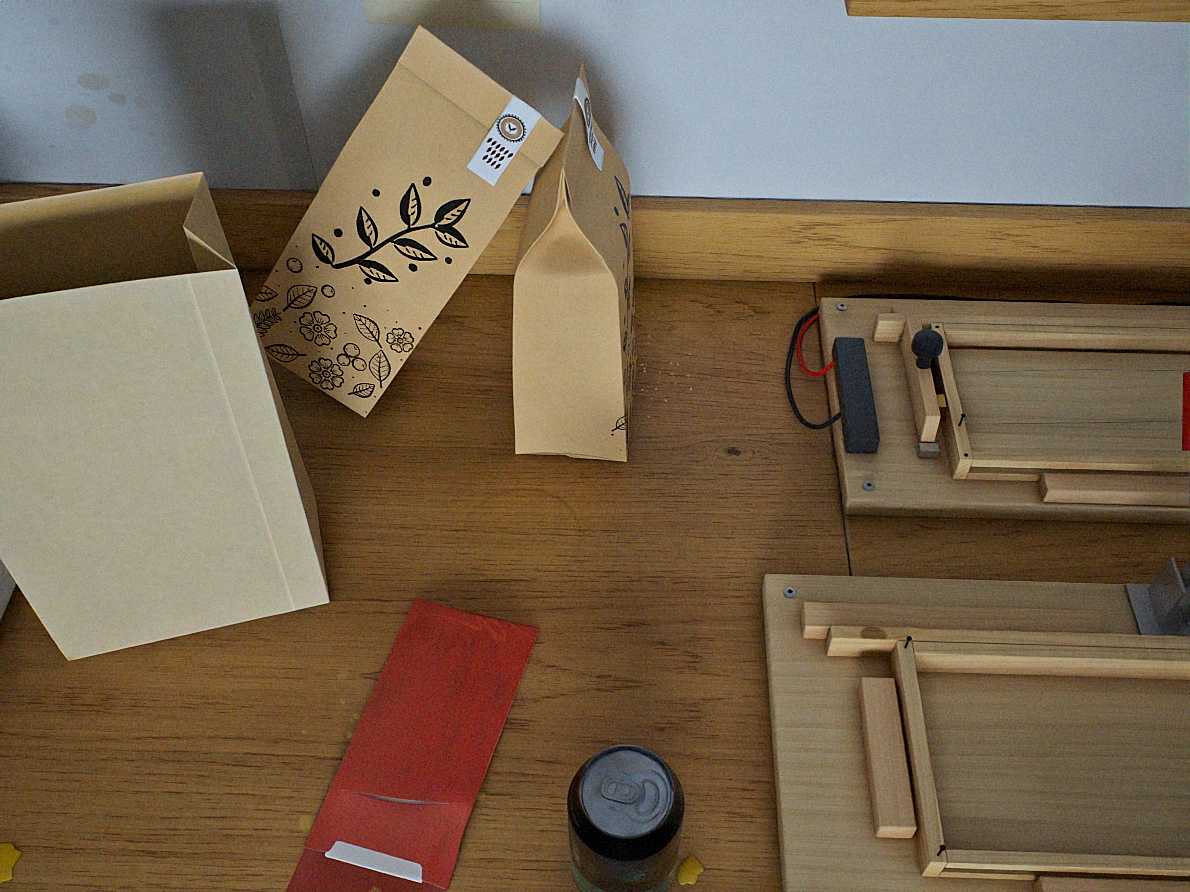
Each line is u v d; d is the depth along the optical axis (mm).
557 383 744
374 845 624
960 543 757
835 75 796
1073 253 887
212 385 565
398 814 635
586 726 673
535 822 636
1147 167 847
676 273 918
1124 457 753
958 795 627
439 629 707
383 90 683
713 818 637
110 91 827
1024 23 761
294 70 808
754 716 677
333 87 818
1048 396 806
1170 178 854
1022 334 829
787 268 909
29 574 633
